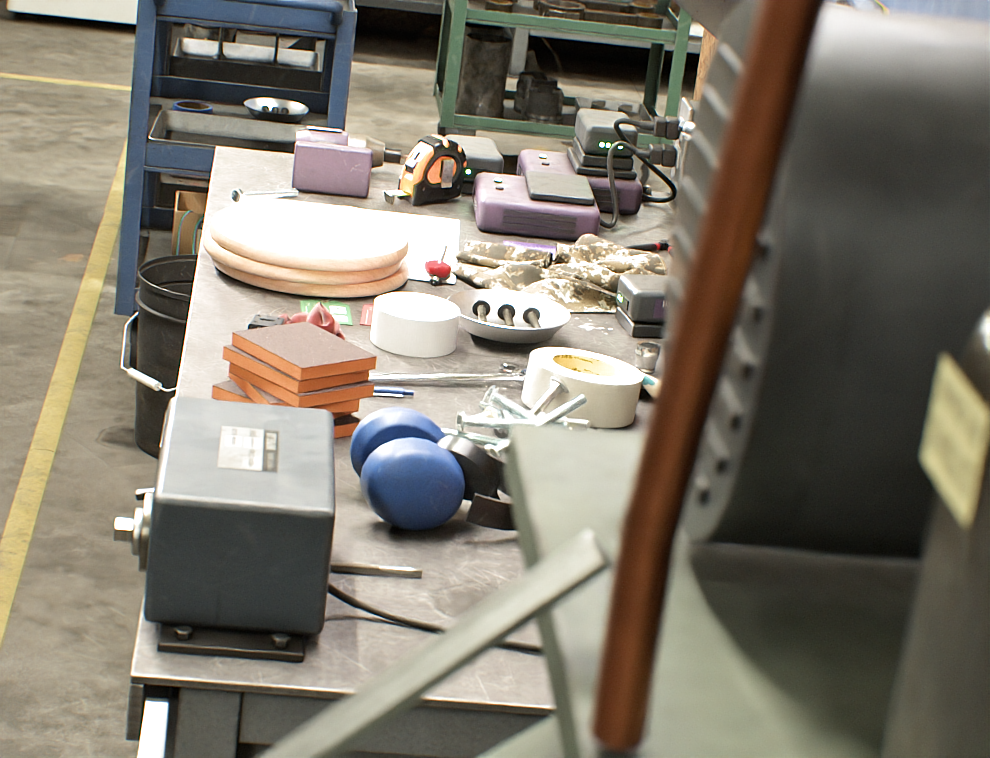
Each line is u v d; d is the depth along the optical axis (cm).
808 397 78.9
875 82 80.3
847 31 82.3
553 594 81.8
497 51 722.1
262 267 291.7
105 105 762.3
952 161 79.1
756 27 65.5
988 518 63.3
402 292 284.6
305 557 198.5
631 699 74.3
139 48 497.3
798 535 84.2
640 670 74.0
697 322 69.1
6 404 500.4
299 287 292.6
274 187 341.2
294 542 198.0
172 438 208.3
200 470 202.1
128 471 473.9
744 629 86.0
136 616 412.1
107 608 413.6
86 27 872.8
